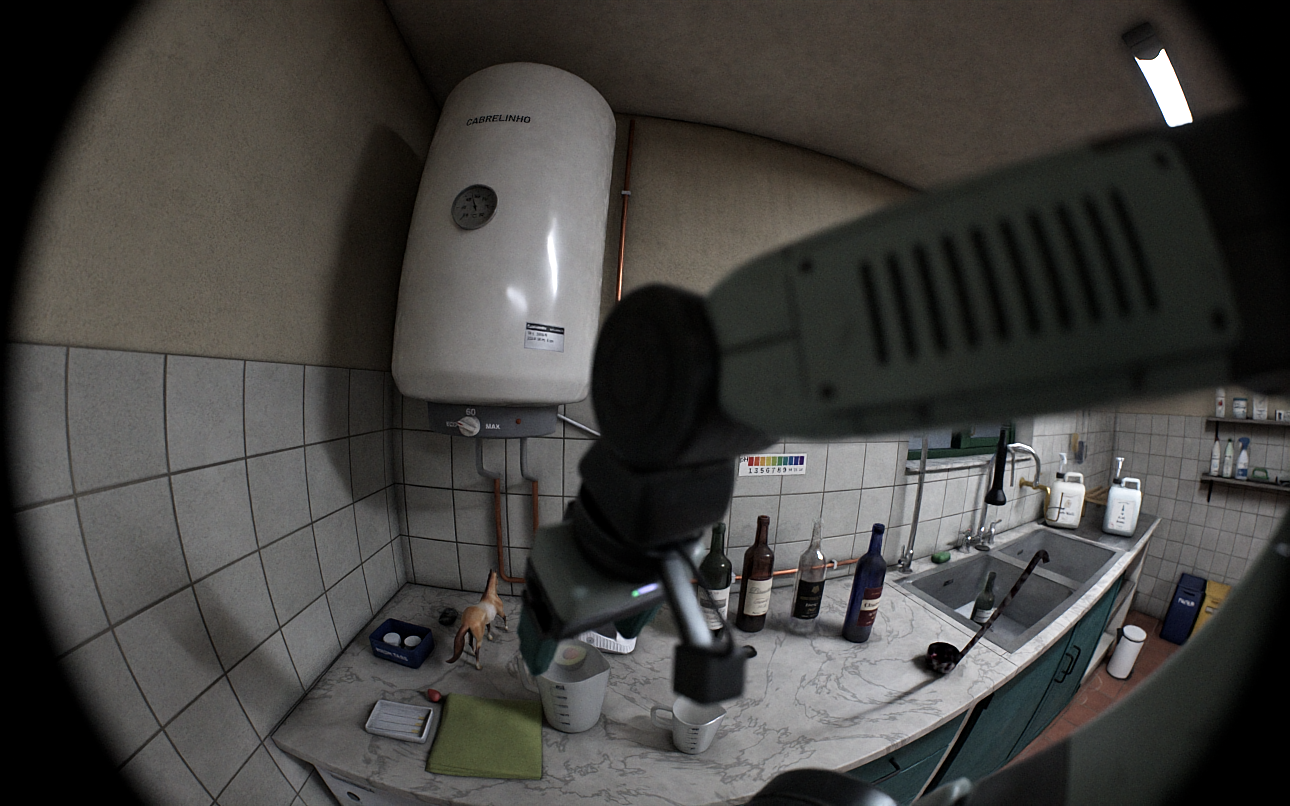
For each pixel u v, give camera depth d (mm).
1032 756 52
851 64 609
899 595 884
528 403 557
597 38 614
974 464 1129
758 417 102
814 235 91
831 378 85
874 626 754
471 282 477
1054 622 535
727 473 174
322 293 515
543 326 532
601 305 919
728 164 967
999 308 54
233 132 206
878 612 815
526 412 595
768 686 590
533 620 181
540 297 527
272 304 386
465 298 476
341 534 577
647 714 520
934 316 65
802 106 807
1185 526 768
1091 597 554
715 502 170
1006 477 1204
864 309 78
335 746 273
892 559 1089
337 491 581
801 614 756
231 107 182
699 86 782
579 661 559
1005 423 59
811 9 477
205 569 222
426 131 764
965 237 59
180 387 213
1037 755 51
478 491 873
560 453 907
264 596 327
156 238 141
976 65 460
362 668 469
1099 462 1470
